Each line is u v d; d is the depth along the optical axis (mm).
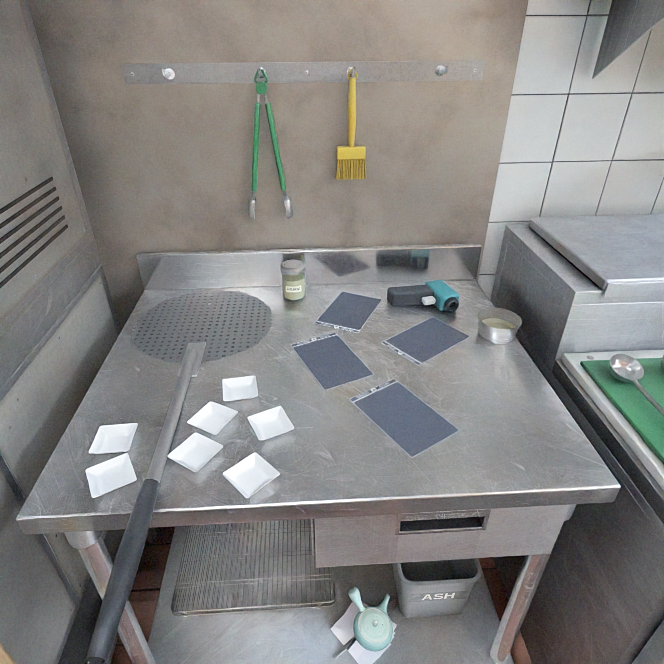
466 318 1160
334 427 850
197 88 1072
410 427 849
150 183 1177
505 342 1062
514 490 734
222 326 1132
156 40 1019
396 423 858
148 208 1210
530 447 807
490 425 852
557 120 1159
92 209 1203
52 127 980
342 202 1231
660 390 908
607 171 1233
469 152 1183
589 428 925
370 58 1061
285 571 1315
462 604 1182
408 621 1204
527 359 1018
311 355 1035
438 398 914
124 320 1379
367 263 1289
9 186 828
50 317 949
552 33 1059
